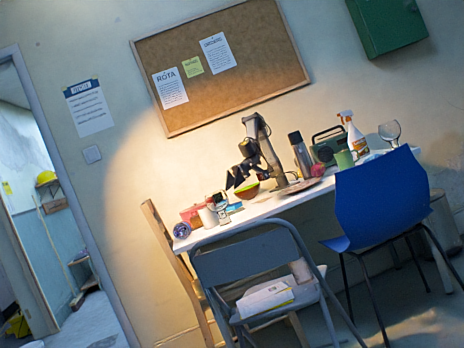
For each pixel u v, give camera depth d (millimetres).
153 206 2659
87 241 2828
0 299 6369
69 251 6376
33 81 2790
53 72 2803
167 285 2893
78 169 2826
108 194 2848
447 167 3092
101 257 2845
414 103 3061
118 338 3786
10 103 6266
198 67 2885
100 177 2842
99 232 2844
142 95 2865
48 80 2800
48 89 2801
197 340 2899
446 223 2802
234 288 2355
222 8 2890
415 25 2899
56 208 6482
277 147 2961
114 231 2854
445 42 3084
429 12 3069
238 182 2286
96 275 6684
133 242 2867
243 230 1681
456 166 3100
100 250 2845
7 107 6079
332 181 2291
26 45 2782
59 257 5862
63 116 2813
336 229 3009
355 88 3015
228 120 2925
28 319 4695
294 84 2953
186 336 2891
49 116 2803
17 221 4958
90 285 6067
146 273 2878
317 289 1801
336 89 3001
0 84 5291
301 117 2977
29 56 2785
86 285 6180
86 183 2833
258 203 2542
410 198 2009
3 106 5929
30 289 4696
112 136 2847
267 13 2930
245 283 2361
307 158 2669
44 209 5977
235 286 2343
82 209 2831
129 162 2860
